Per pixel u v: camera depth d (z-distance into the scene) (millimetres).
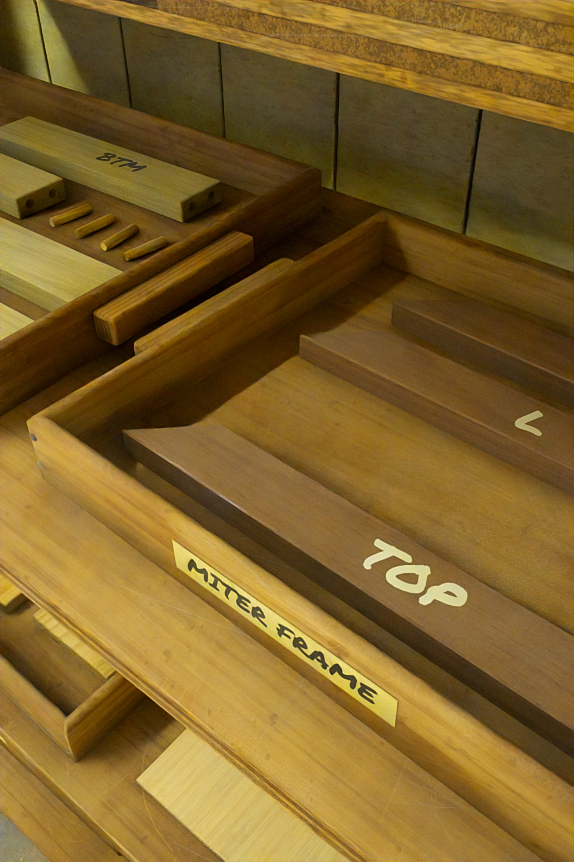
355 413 502
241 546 424
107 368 551
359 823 326
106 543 436
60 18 915
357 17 135
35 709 654
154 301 552
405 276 621
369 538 402
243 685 372
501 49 123
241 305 529
